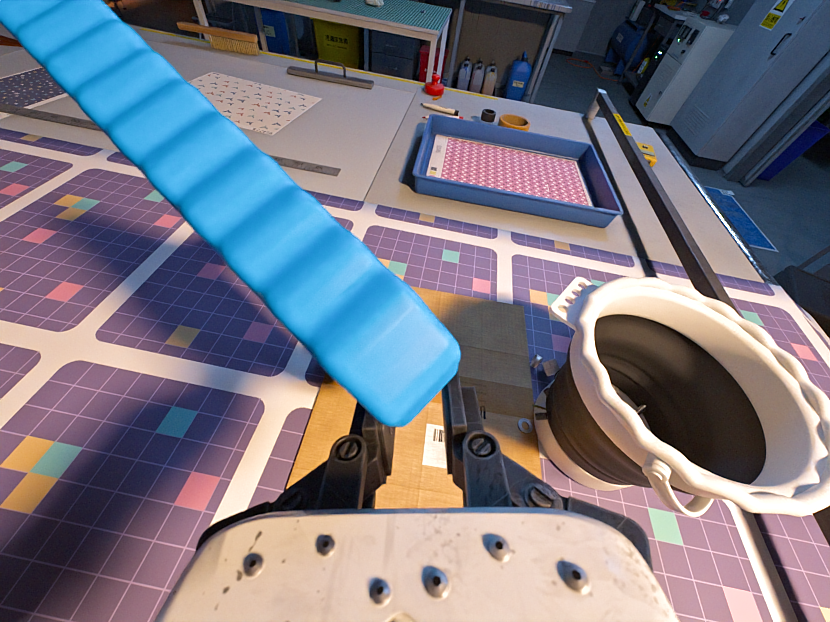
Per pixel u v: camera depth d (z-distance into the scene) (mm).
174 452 360
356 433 117
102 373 404
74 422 366
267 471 359
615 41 5098
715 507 391
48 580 286
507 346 497
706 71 3206
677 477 249
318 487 99
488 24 3543
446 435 111
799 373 297
